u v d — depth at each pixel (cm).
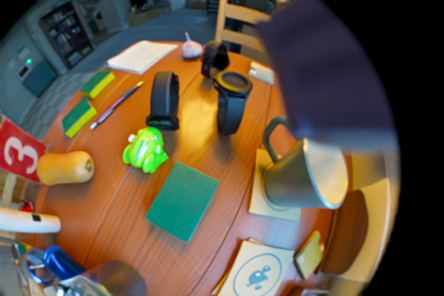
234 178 17.8
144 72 26.7
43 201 19.0
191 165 18.8
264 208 15.7
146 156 17.1
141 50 30.7
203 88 23.3
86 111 21.7
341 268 5.4
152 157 17.3
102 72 25.8
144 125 21.6
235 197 17.0
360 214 6.3
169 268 14.8
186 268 14.7
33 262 12.2
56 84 179.6
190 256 15.2
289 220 15.1
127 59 29.6
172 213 14.8
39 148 20.3
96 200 18.3
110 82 27.1
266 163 17.5
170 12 301.0
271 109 21.0
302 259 11.8
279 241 14.4
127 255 15.6
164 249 15.7
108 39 226.0
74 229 17.0
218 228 16.0
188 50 24.4
